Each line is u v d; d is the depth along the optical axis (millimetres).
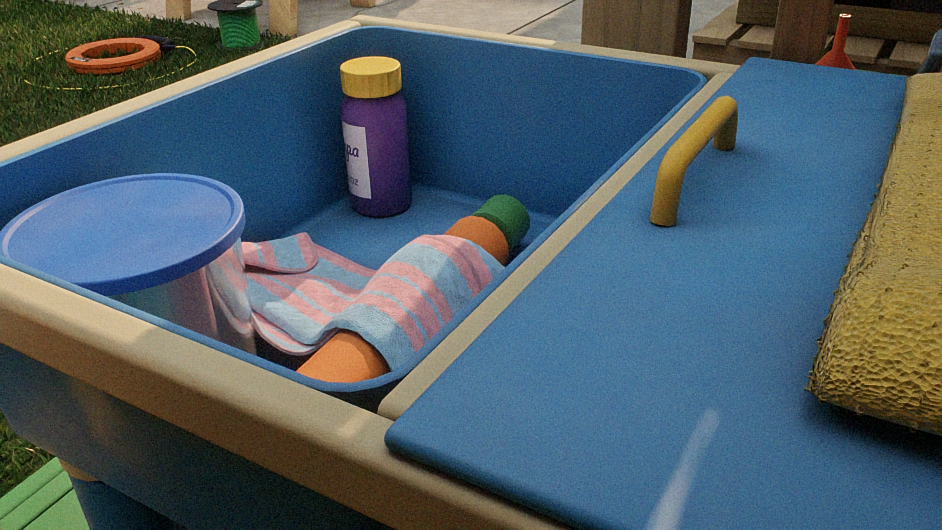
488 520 240
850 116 479
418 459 251
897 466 237
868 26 2011
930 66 1584
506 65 669
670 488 232
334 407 277
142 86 2180
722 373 276
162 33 2665
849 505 225
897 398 237
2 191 473
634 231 363
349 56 715
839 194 391
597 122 647
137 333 317
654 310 309
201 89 583
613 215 377
